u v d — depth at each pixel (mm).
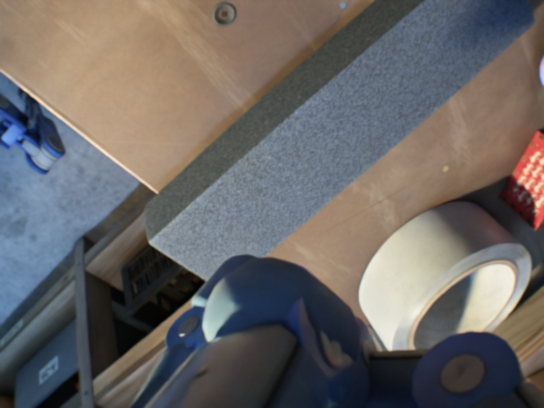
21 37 160
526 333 472
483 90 248
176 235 202
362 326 87
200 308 126
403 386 73
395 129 209
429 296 261
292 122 190
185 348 115
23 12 155
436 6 180
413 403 70
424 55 192
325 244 274
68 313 1204
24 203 1137
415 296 259
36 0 154
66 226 1217
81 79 177
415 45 187
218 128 210
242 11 183
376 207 271
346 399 70
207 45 187
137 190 1230
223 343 60
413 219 286
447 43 192
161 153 208
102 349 986
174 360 112
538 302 482
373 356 83
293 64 204
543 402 58
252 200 205
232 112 208
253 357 53
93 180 1170
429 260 263
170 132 203
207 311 71
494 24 194
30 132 829
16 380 1242
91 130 191
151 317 1115
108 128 193
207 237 209
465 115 254
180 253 209
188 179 208
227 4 180
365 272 299
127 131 196
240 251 220
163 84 190
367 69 187
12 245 1190
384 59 187
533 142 284
